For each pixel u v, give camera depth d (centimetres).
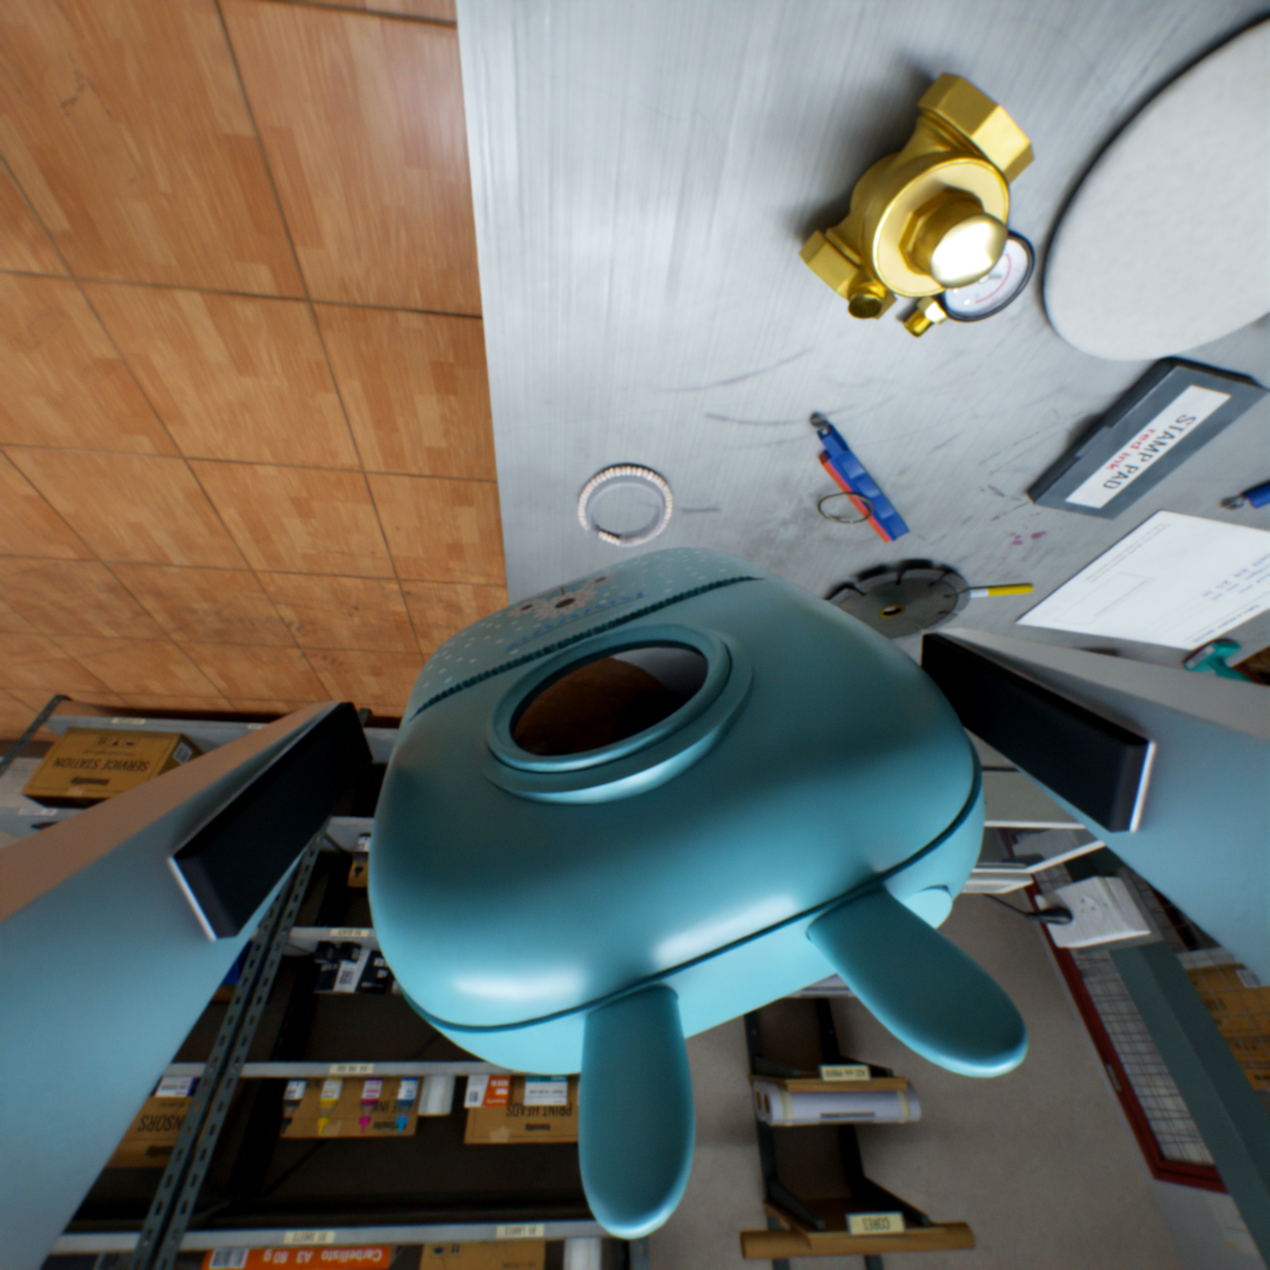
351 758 7.3
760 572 9.4
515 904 5.1
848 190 26.7
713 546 45.7
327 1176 170.2
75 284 101.9
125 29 76.3
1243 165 24.5
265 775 5.8
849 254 24.9
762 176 26.3
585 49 22.9
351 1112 161.6
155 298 104.0
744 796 5.2
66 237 96.0
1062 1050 211.4
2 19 75.3
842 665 6.1
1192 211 25.9
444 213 93.7
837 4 21.9
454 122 84.4
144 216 93.7
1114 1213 181.9
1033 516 43.3
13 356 112.4
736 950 5.2
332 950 179.9
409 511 145.6
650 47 22.8
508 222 27.7
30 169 88.4
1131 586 49.8
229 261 99.2
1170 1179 136.4
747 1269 165.9
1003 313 31.2
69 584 167.4
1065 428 37.1
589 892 5.1
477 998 5.1
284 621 182.4
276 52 78.3
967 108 21.0
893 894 5.4
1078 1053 211.2
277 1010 196.1
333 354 112.7
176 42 77.4
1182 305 29.2
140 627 184.5
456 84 81.1
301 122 84.3
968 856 5.8
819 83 23.7
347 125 84.6
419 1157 175.0
